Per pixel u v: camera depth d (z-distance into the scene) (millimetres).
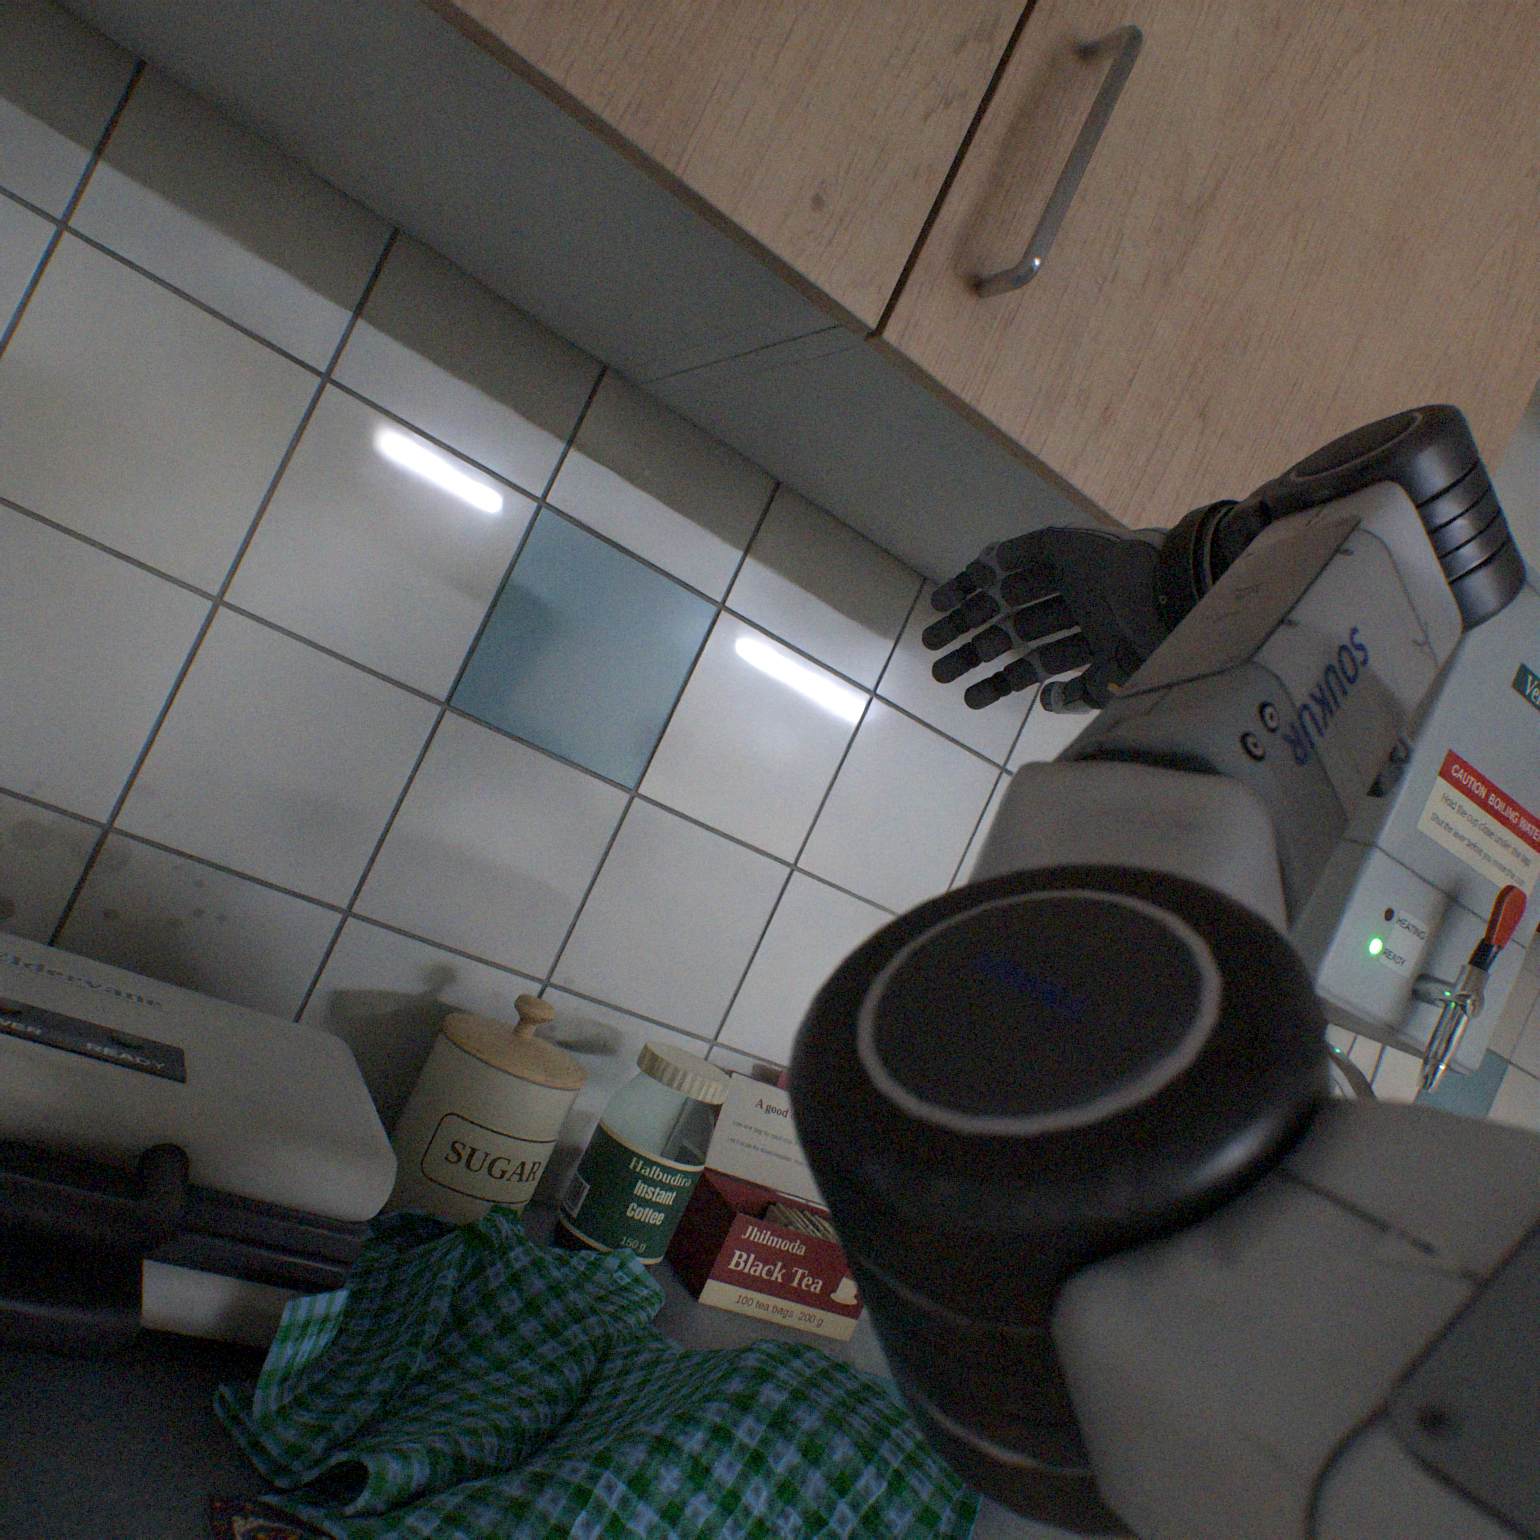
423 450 801
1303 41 674
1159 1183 186
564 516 855
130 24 654
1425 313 758
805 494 926
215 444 743
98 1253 490
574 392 840
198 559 750
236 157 723
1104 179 628
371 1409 541
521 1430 564
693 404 841
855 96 556
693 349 743
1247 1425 163
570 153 573
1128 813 290
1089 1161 190
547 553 851
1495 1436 147
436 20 513
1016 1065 209
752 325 670
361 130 652
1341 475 428
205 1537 447
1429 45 719
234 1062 588
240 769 782
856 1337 954
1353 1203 181
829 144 554
